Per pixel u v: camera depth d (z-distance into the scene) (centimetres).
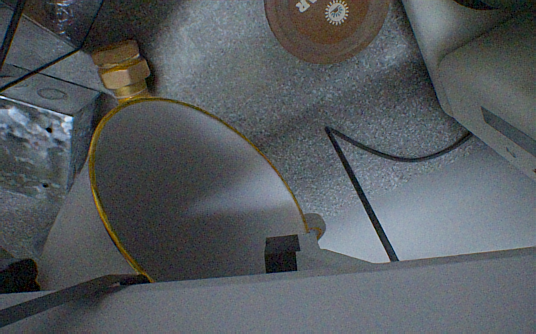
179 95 38.3
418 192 47.9
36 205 44.3
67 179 34.3
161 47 35.7
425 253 40.0
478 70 28.6
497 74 26.7
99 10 32.9
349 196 46.7
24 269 10.1
